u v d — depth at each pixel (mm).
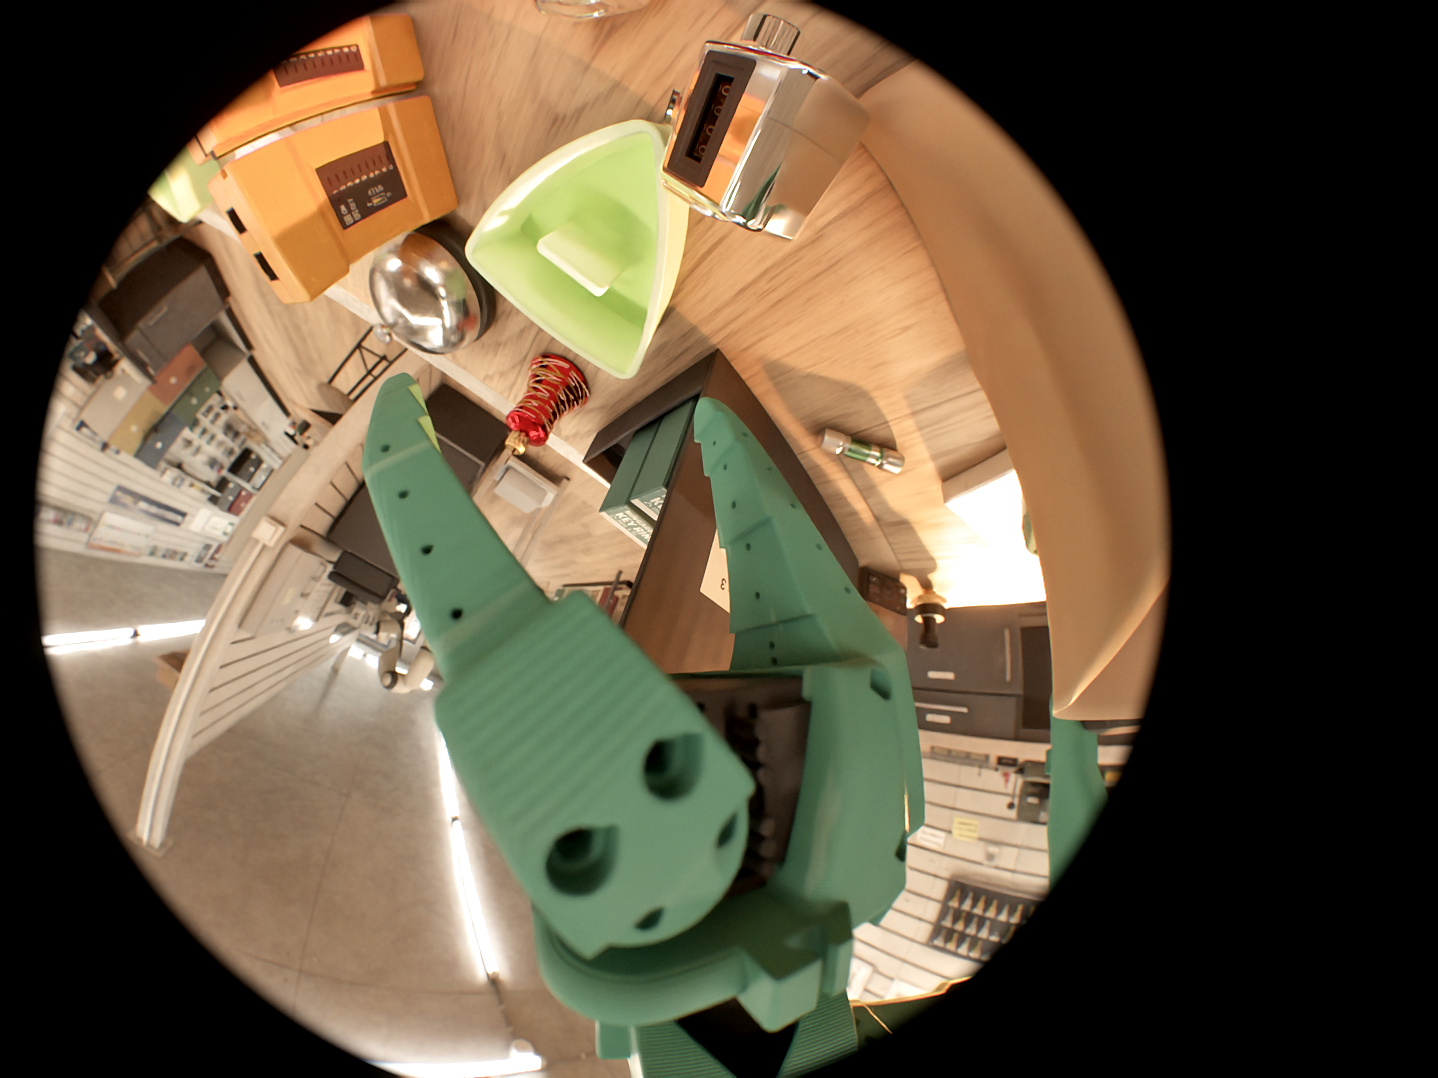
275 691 1341
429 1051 330
